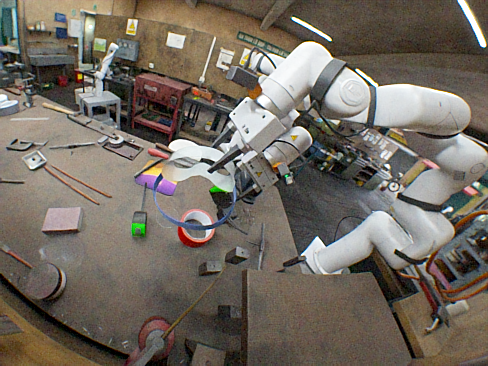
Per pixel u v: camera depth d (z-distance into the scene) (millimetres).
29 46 1750
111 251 282
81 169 445
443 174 122
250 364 63
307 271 462
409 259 143
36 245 205
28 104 595
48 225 241
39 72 2190
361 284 138
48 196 313
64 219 273
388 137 8473
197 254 351
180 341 167
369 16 1412
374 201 2718
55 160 421
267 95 205
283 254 404
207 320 213
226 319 221
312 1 1927
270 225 507
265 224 506
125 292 219
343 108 156
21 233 203
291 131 364
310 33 3202
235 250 328
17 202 248
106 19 1888
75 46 2749
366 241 264
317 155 3086
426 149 156
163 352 120
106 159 534
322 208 1929
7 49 1947
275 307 114
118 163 542
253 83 198
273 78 205
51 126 550
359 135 2958
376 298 113
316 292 131
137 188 479
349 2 1431
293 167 293
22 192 276
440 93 95
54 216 266
